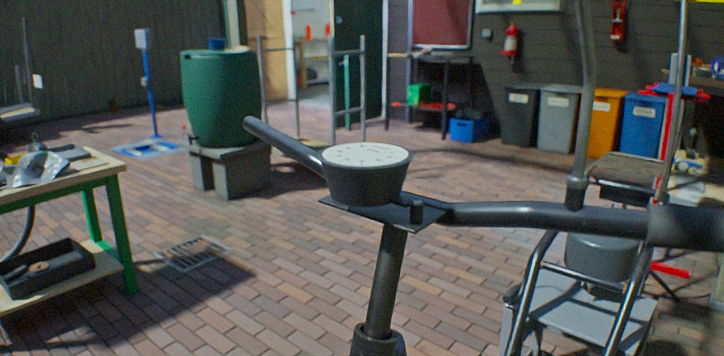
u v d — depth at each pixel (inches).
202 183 132.21
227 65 116.96
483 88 196.16
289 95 278.55
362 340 17.01
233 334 71.89
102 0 247.04
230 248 99.57
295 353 67.55
